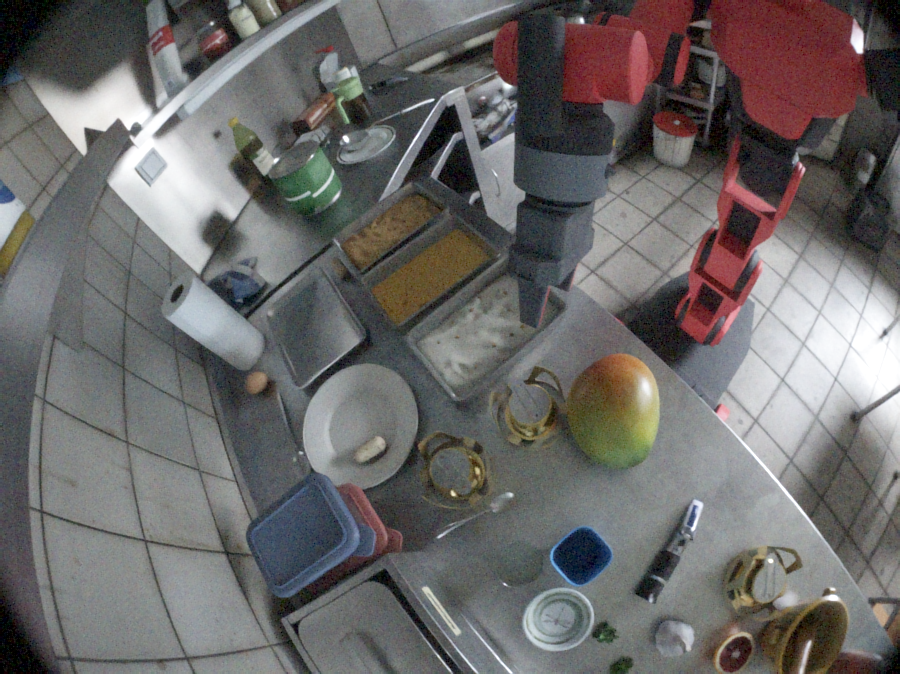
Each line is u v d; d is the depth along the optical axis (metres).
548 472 0.534
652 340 1.331
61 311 0.296
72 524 0.201
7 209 0.149
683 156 1.835
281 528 0.417
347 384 0.669
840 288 1.318
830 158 1.648
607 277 1.695
